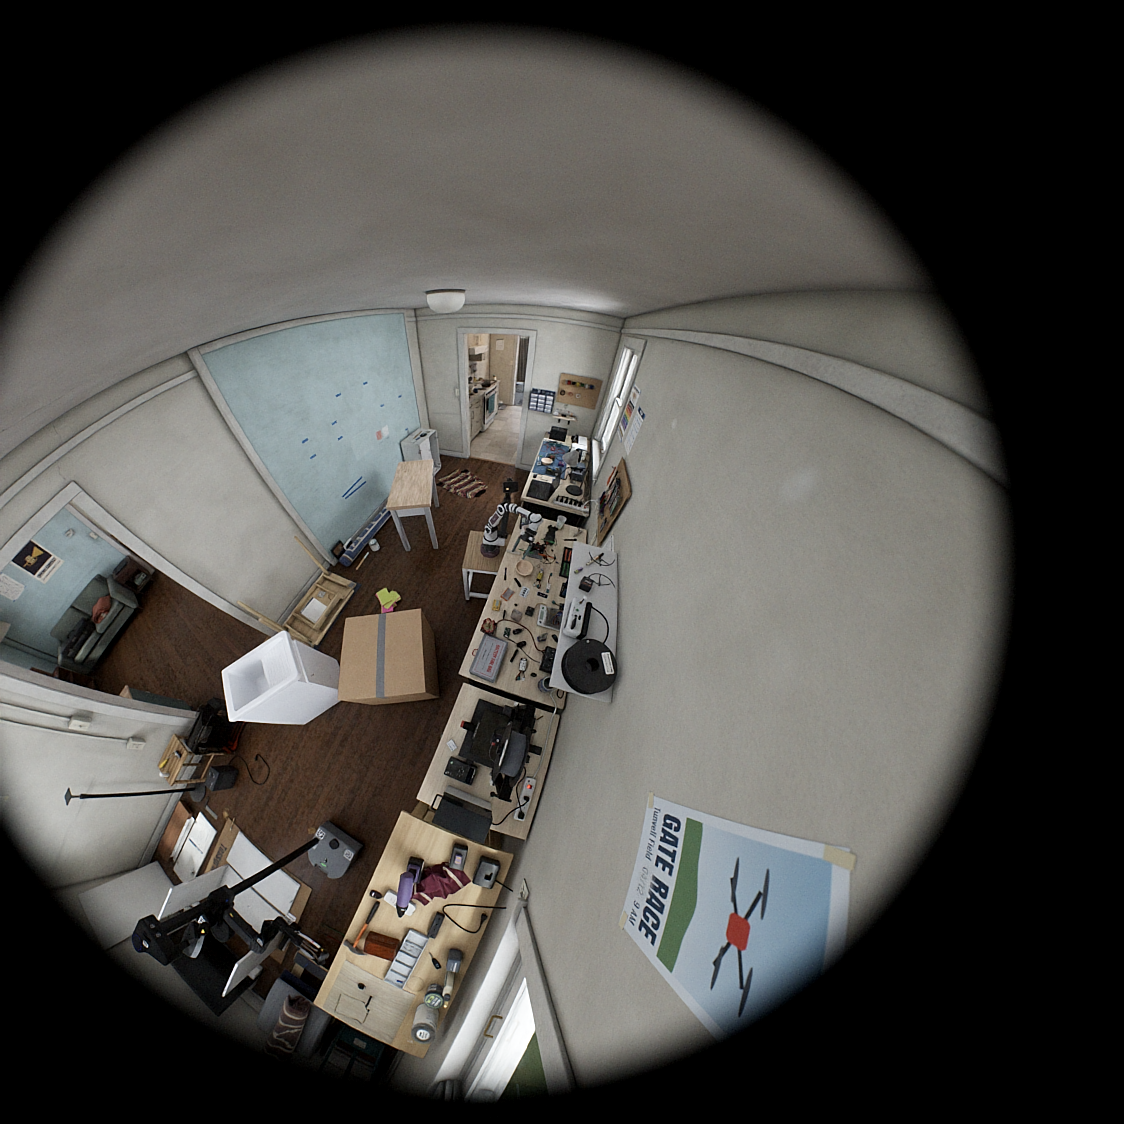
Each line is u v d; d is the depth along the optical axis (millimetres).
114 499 650
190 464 1045
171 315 275
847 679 115
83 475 463
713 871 141
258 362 1165
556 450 2829
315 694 1434
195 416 969
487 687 1737
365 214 208
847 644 128
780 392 261
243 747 1386
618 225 220
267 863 838
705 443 540
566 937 246
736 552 380
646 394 1100
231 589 1562
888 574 91
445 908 545
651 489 896
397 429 3040
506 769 576
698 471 568
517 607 1544
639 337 1304
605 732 675
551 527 1992
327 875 830
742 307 316
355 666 1418
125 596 1799
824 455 184
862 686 95
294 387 1523
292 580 2204
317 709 1590
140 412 653
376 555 2773
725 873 125
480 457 4212
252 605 1788
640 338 1279
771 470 301
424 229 302
